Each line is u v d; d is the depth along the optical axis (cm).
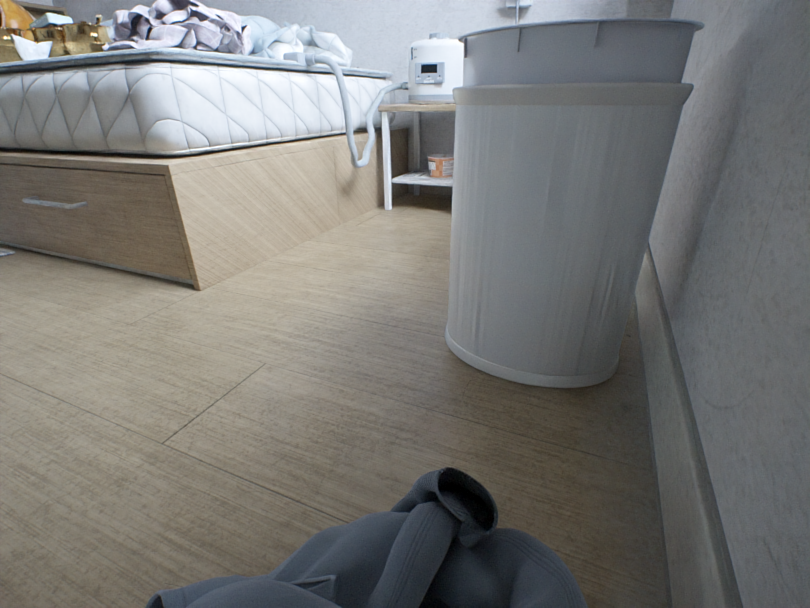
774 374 27.0
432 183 147.4
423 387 60.2
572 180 46.8
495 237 53.8
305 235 122.5
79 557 37.9
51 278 99.6
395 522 31.7
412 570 27.3
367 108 144.7
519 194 49.8
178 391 59.9
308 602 24.8
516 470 46.5
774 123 34.4
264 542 39.2
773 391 26.7
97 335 74.6
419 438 51.1
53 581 35.9
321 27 171.4
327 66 122.1
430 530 30.1
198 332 75.2
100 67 83.9
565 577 29.7
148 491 44.4
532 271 52.9
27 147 103.9
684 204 62.3
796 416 23.6
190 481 45.6
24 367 65.7
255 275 99.6
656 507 42.0
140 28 89.3
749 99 41.7
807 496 21.3
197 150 88.5
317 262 107.1
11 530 40.3
